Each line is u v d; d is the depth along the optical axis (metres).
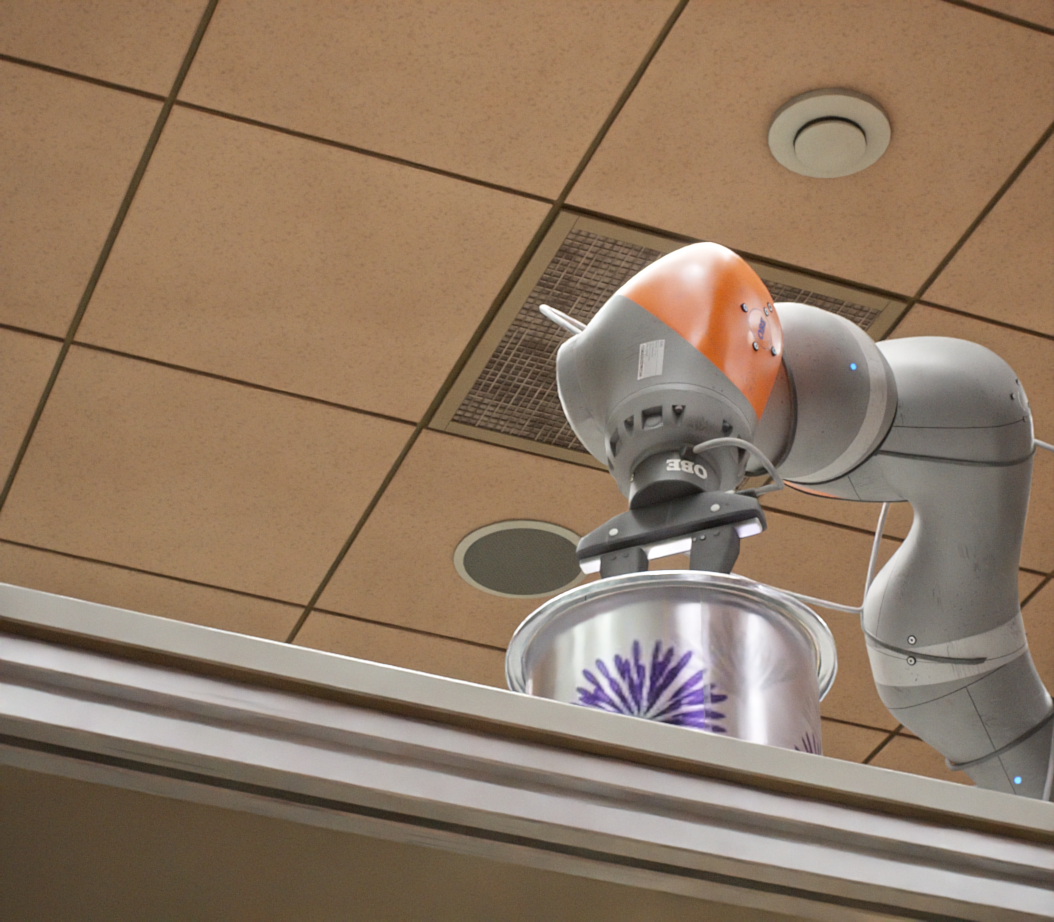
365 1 3.826
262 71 3.939
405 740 1.412
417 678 1.424
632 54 3.912
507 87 3.967
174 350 4.464
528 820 1.415
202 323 4.407
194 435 4.653
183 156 4.085
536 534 4.878
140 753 1.359
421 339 4.441
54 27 3.864
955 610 2.299
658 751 1.457
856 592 5.045
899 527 4.875
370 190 4.149
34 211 4.185
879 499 2.336
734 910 1.605
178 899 1.595
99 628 1.367
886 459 2.287
